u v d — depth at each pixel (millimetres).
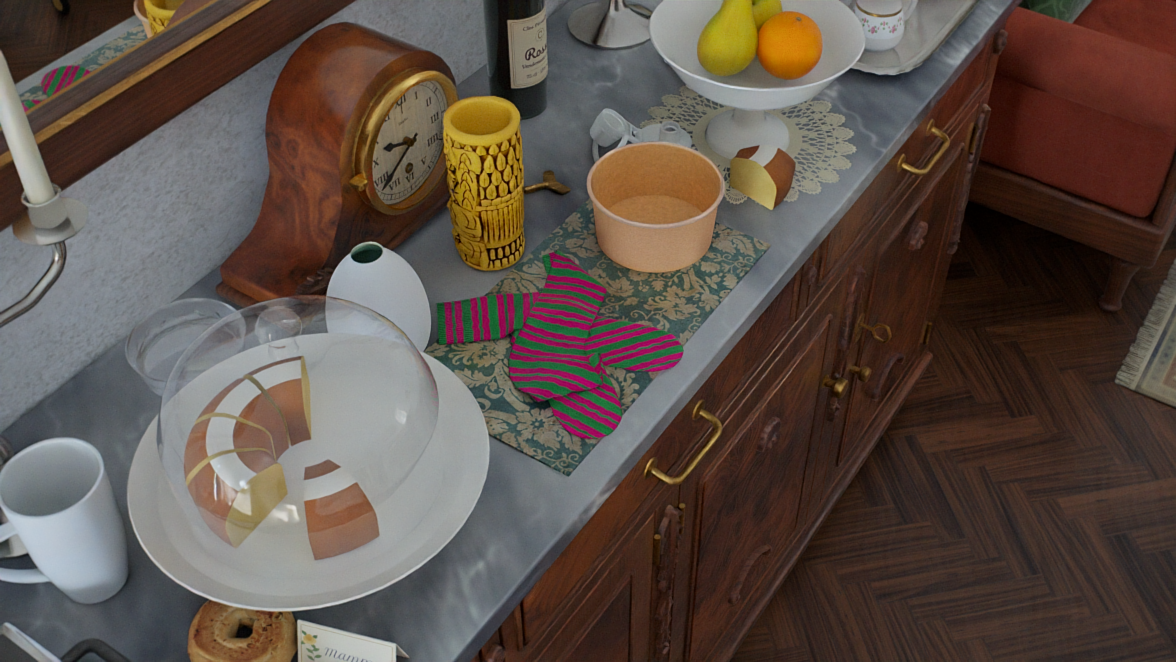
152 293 1363
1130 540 2289
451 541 1158
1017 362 2609
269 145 1341
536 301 1365
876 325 1911
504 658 1249
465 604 1110
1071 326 2684
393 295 1251
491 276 1412
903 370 2333
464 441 1112
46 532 1011
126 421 1260
